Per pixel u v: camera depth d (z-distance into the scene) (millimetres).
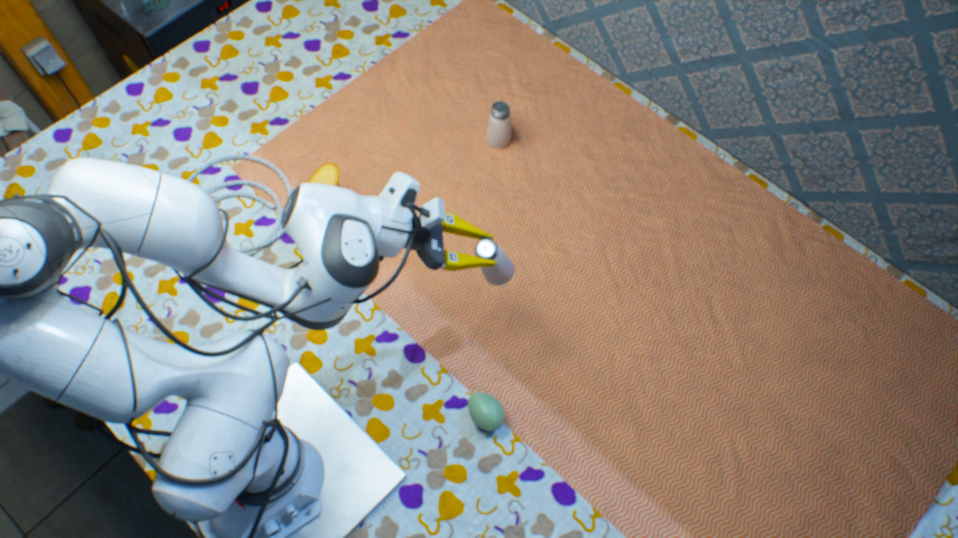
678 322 1428
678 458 1303
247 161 1599
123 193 855
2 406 2268
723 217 1543
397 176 1117
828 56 1283
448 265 1153
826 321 1432
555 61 1746
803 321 1432
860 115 1316
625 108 1680
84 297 1442
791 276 1478
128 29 1981
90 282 1457
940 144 1240
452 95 1693
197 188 921
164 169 1588
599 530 1245
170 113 1661
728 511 1261
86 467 2183
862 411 1347
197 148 1616
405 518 1251
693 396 1357
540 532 1242
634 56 1635
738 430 1328
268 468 1017
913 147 1281
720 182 1585
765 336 1416
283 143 1623
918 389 1368
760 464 1299
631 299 1450
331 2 1833
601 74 1730
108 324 884
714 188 1578
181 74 1717
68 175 840
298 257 1489
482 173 1590
